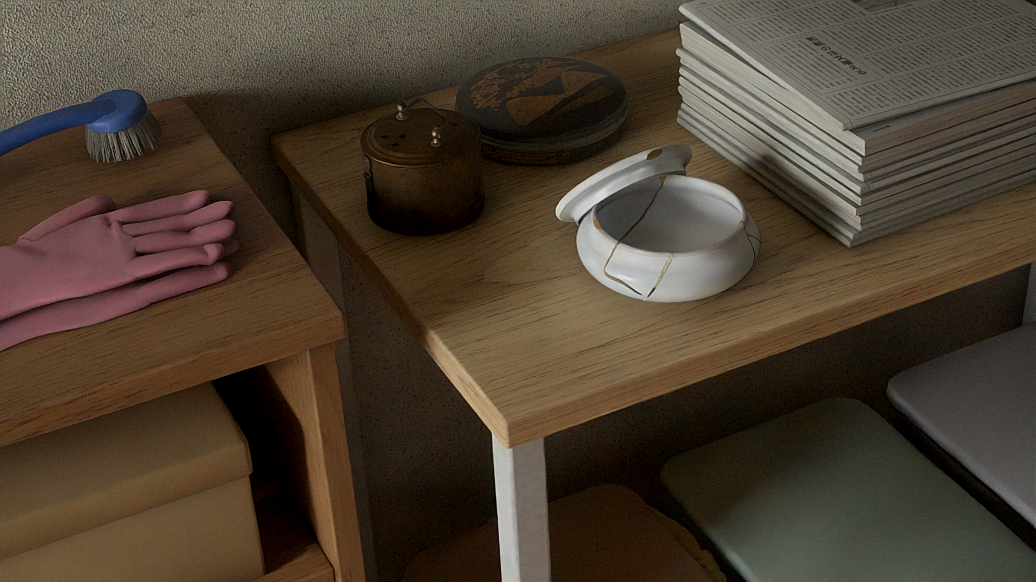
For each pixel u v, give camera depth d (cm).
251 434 116.7
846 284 102.4
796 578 135.1
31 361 90.9
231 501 100.4
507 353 98.0
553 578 136.4
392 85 125.1
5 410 87.3
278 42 118.9
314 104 122.8
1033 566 135.0
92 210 101.4
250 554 103.2
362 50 122.4
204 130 112.4
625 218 107.7
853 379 167.1
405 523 148.3
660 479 147.4
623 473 158.2
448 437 145.5
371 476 143.6
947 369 157.5
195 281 96.0
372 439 141.6
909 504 141.9
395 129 109.8
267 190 124.6
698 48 114.7
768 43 110.4
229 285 96.3
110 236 98.9
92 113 107.4
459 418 145.0
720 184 113.2
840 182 104.8
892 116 102.2
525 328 100.0
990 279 169.2
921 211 106.8
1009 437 148.7
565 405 94.1
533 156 115.8
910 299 103.4
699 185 105.8
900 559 136.4
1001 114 105.9
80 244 98.2
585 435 153.3
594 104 117.5
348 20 120.7
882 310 102.7
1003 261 105.8
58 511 94.6
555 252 106.9
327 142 120.7
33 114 113.1
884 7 114.4
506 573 102.8
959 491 143.0
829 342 162.6
